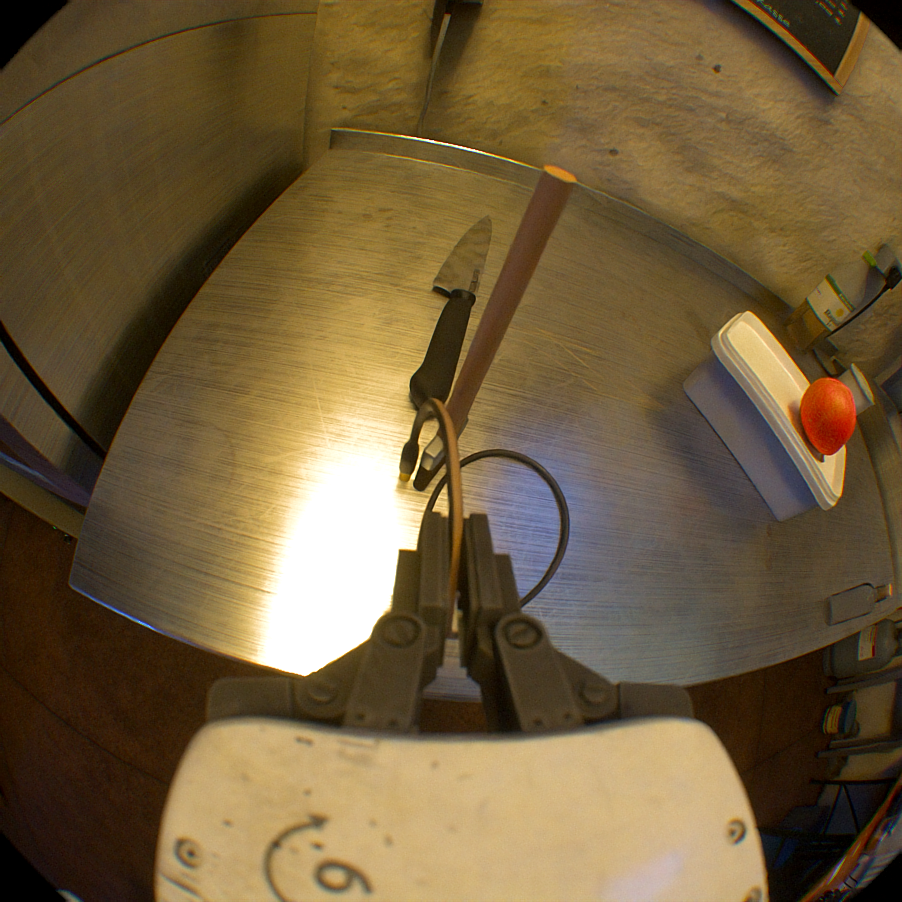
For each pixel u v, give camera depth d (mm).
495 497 261
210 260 328
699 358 407
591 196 502
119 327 217
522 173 487
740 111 304
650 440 321
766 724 1022
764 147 341
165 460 214
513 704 64
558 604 237
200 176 243
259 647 183
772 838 590
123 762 534
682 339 415
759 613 267
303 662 186
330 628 199
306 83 328
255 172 339
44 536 748
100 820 332
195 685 761
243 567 201
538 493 270
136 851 329
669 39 241
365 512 236
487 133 460
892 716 603
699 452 332
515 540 250
